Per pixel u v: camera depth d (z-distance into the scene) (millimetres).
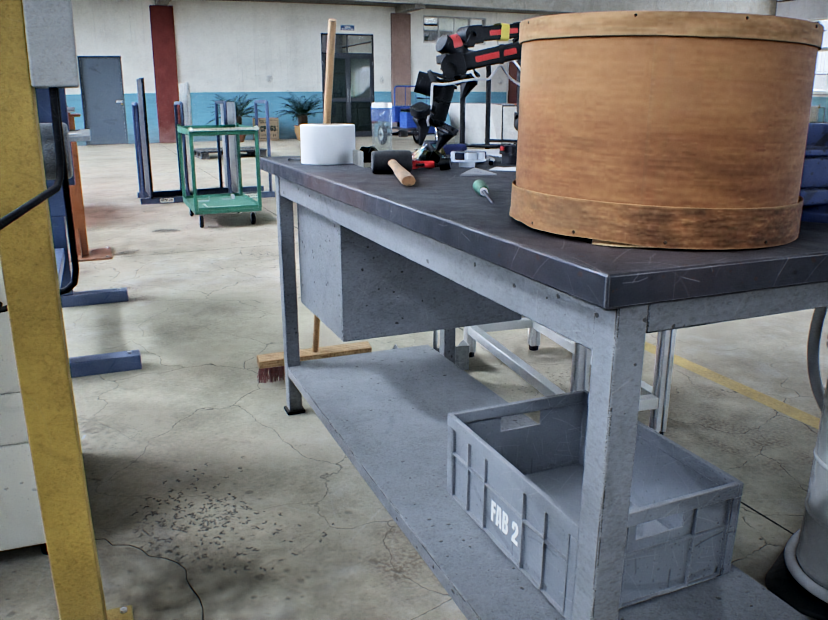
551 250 913
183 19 18327
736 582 1380
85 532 1381
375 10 20060
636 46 863
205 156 13478
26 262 1227
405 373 2465
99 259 5048
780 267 886
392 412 2160
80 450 1382
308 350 2881
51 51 1145
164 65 18346
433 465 1847
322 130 2057
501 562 1456
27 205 1007
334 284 2093
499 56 2180
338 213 1810
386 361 2578
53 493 1340
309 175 1849
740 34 836
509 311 2253
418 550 1541
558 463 1796
